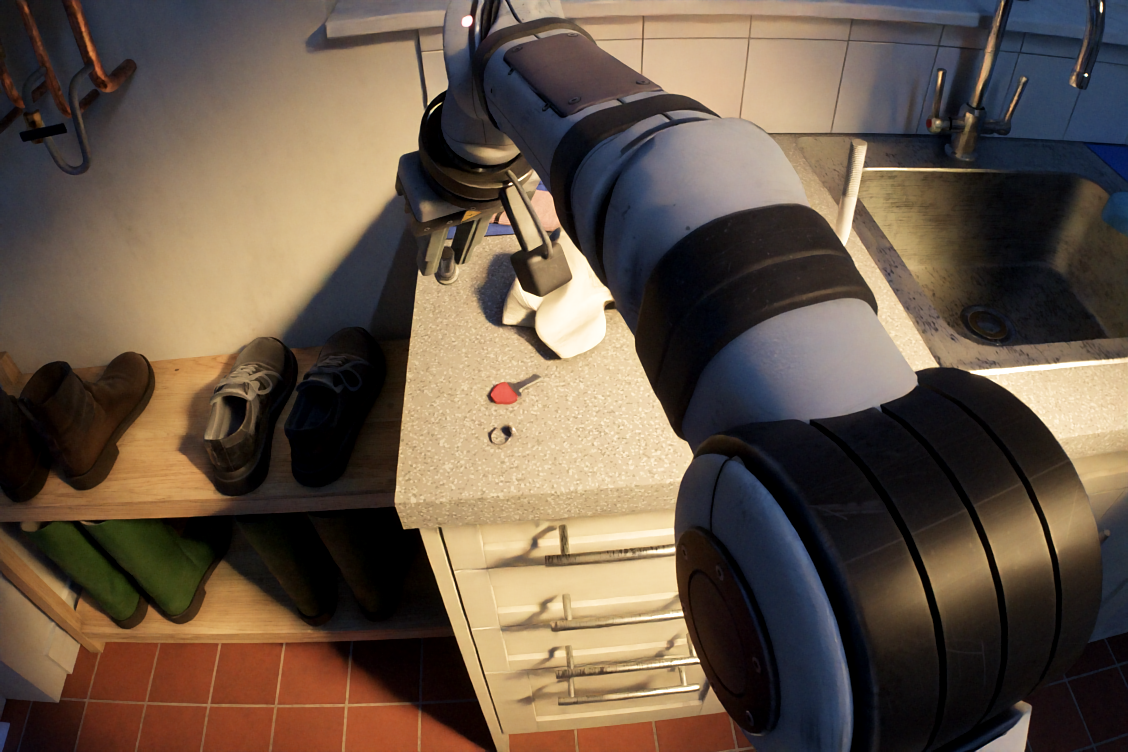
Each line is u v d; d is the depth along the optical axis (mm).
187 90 910
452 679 1379
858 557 99
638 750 1272
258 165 1009
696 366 143
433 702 1346
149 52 861
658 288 152
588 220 176
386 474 1047
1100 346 700
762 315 134
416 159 409
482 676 963
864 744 100
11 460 956
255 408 1054
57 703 1299
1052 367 680
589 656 939
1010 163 991
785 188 153
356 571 1225
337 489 1028
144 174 991
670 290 148
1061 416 634
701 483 129
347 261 1150
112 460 1055
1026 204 1015
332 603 1360
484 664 932
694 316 143
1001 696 106
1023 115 1027
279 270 1148
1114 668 1299
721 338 137
